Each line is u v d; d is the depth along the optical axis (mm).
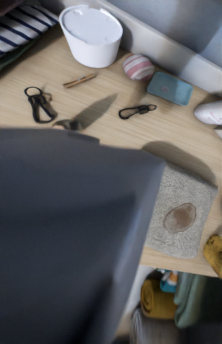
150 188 51
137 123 267
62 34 266
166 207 197
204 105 299
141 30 232
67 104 234
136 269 52
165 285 444
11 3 193
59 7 251
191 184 224
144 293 488
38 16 221
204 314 387
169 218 196
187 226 202
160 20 230
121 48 303
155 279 515
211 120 284
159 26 242
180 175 221
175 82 318
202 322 392
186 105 296
